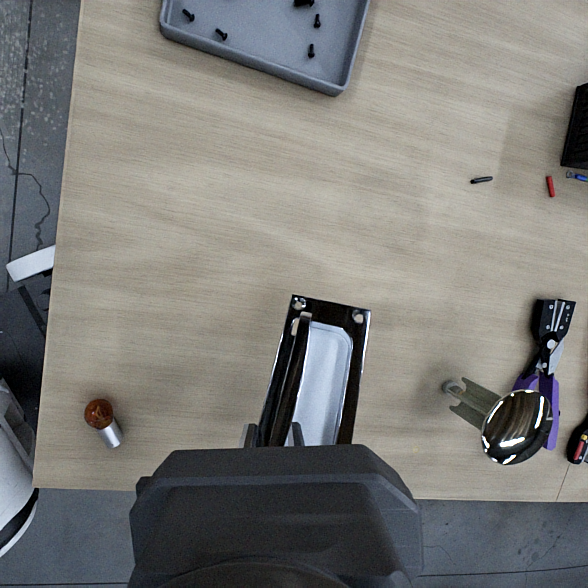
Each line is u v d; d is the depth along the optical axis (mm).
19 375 841
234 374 305
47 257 780
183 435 307
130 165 260
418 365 337
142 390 293
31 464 550
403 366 334
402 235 309
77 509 1112
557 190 328
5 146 896
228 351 300
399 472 357
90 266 268
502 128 307
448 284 326
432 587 1457
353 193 294
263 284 294
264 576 72
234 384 306
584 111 307
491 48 292
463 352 343
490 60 293
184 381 298
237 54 245
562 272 347
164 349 290
